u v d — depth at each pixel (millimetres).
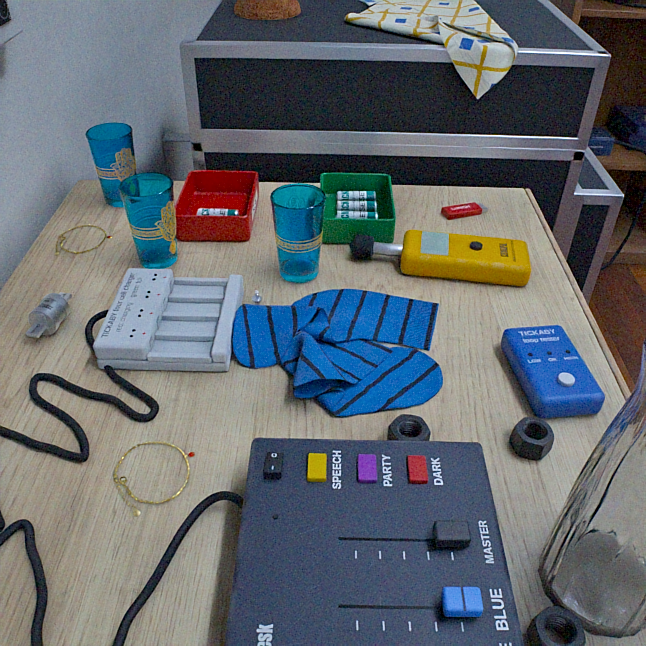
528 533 453
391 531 406
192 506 468
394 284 690
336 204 822
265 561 389
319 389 549
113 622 398
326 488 432
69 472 490
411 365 587
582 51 804
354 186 831
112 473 490
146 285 632
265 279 694
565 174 903
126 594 413
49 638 389
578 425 535
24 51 741
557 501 475
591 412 539
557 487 485
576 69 810
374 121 860
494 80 799
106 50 1015
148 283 635
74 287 679
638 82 2071
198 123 865
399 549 396
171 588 417
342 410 542
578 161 888
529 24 911
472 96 836
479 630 356
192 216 731
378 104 846
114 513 462
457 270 685
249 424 531
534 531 455
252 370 582
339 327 622
